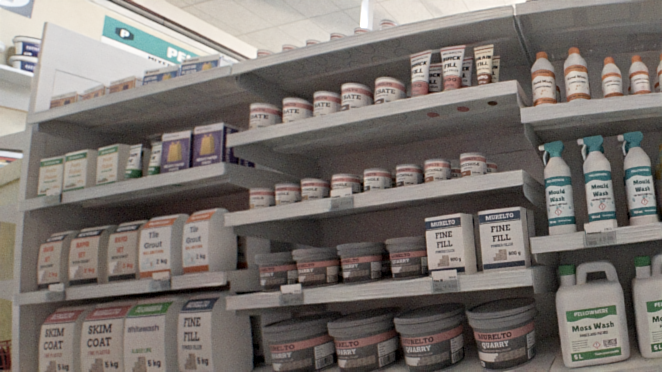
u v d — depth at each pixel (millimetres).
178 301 762
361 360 737
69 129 824
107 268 738
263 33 3607
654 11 852
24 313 713
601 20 871
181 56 2959
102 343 712
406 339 727
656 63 1064
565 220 745
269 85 858
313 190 750
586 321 721
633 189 751
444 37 839
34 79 770
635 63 782
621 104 734
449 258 731
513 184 716
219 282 698
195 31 3090
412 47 854
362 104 784
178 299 763
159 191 851
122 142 956
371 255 773
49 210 772
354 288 698
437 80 853
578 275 783
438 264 734
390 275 877
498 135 1039
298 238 922
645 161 755
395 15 3840
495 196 1021
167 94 808
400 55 880
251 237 855
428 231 743
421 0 3678
